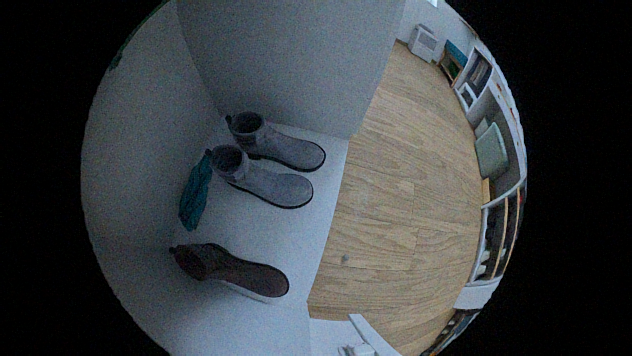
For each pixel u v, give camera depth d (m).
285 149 0.486
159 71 0.213
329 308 0.463
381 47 0.219
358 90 0.359
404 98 0.813
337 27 0.209
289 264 0.442
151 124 0.275
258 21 0.214
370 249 0.545
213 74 0.394
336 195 0.513
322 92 0.404
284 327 0.263
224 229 0.471
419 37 0.858
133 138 0.215
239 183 0.429
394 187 0.625
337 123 0.510
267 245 0.460
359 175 0.641
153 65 0.174
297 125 0.582
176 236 0.448
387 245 0.547
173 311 0.122
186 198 0.453
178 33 0.178
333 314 0.445
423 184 0.629
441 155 0.685
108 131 0.098
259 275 0.381
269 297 0.400
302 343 0.196
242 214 0.490
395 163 0.661
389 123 0.734
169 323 0.073
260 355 0.118
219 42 0.270
